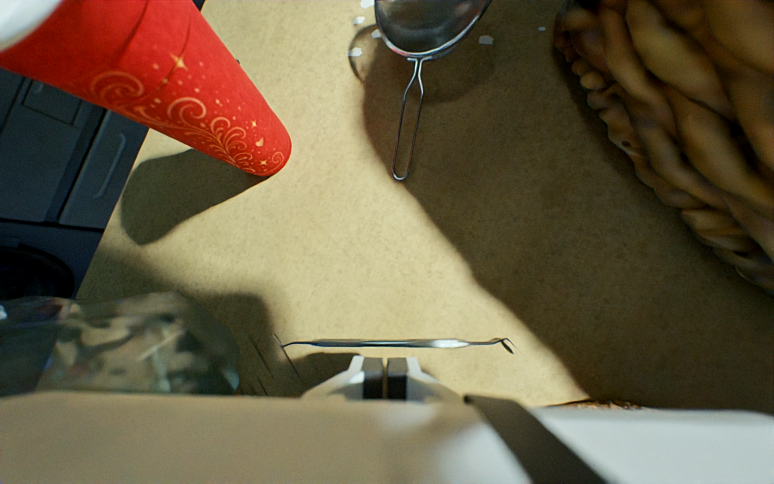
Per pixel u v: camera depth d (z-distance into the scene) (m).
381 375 0.077
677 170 0.096
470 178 0.136
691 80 0.081
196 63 0.082
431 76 0.145
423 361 0.132
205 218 0.168
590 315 0.119
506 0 0.140
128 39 0.065
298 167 0.157
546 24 0.135
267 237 0.157
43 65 0.060
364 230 0.145
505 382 0.123
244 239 0.161
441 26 0.143
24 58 0.057
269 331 0.151
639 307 0.115
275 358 0.149
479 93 0.139
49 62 0.060
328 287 0.146
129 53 0.067
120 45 0.064
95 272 0.183
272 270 0.155
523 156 0.131
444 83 0.143
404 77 0.149
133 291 0.175
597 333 0.118
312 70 0.162
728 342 0.108
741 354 0.106
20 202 0.780
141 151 0.185
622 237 0.119
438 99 0.143
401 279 0.138
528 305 0.124
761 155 0.074
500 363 0.125
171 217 0.174
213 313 0.160
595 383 0.116
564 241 0.124
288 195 0.157
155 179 0.180
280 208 0.157
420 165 0.142
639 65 0.092
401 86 0.148
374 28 0.155
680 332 0.111
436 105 0.143
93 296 0.182
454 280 0.133
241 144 0.119
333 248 0.148
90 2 0.055
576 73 0.120
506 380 0.123
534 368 0.121
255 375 0.151
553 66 0.132
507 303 0.126
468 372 0.127
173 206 0.174
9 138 0.713
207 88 0.089
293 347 0.147
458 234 0.134
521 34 0.137
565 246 0.124
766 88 0.069
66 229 0.897
